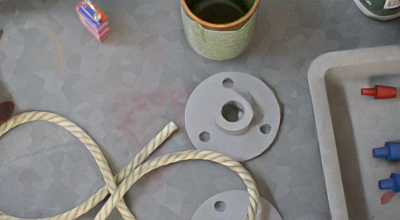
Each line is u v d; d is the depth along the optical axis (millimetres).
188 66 934
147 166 887
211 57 920
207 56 920
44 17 954
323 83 894
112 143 911
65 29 949
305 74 929
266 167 901
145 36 945
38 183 900
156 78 931
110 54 940
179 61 936
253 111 912
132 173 882
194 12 938
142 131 914
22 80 933
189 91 926
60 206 893
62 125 911
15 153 910
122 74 933
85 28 949
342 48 937
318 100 889
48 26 951
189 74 932
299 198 891
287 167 900
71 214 881
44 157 908
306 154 904
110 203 871
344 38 941
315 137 909
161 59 937
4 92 930
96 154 892
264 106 914
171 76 931
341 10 950
